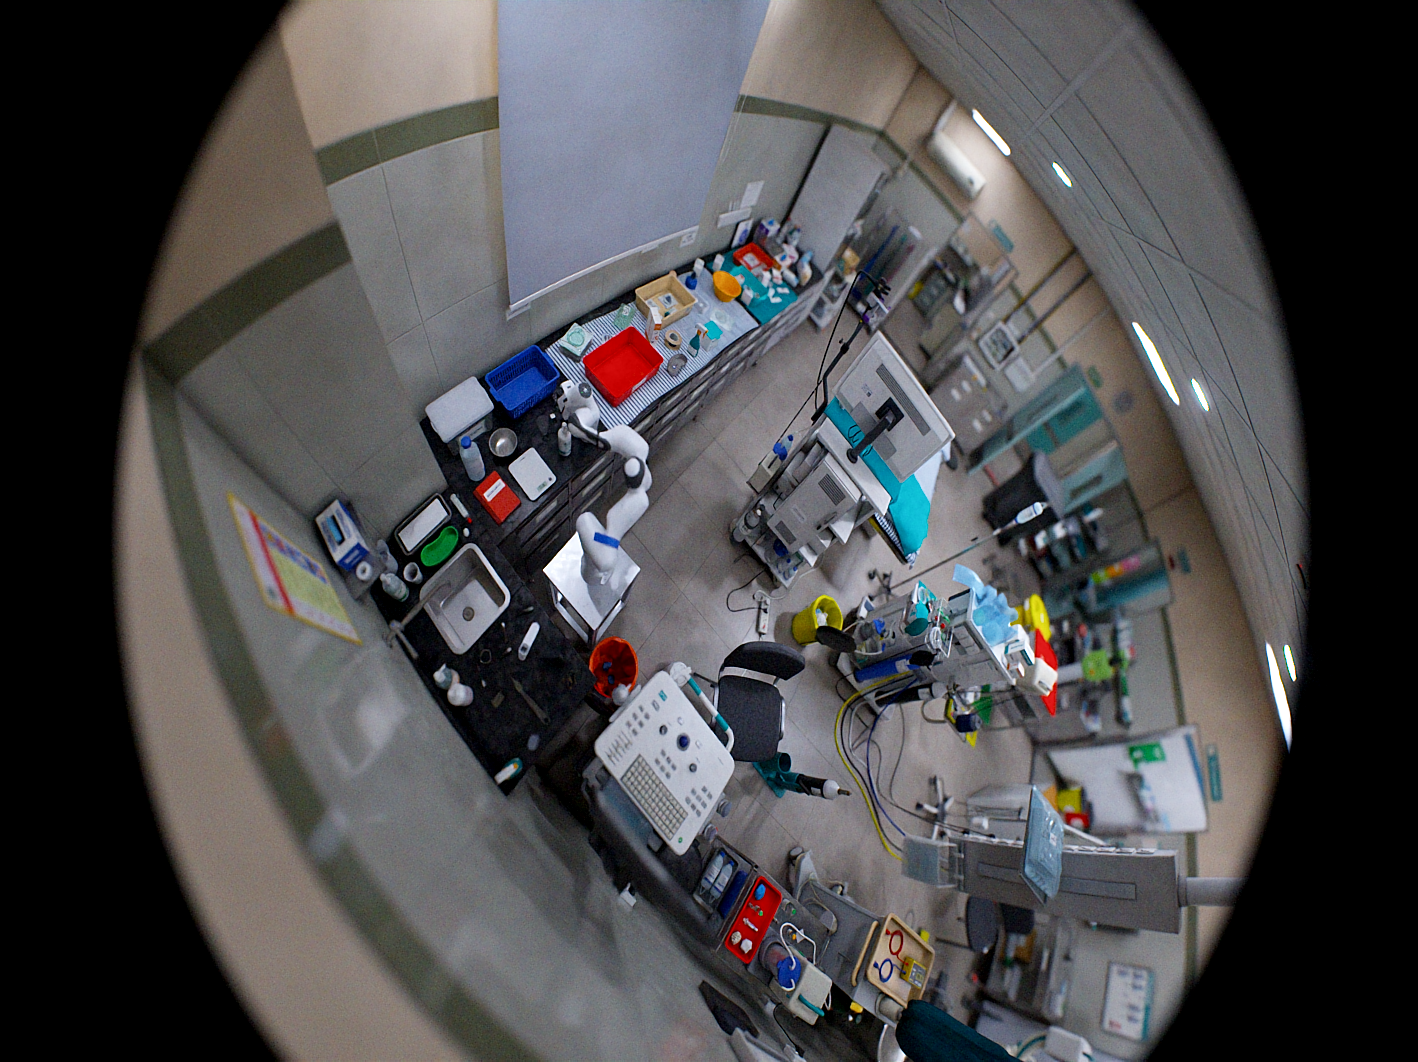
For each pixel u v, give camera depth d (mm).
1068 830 1789
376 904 333
